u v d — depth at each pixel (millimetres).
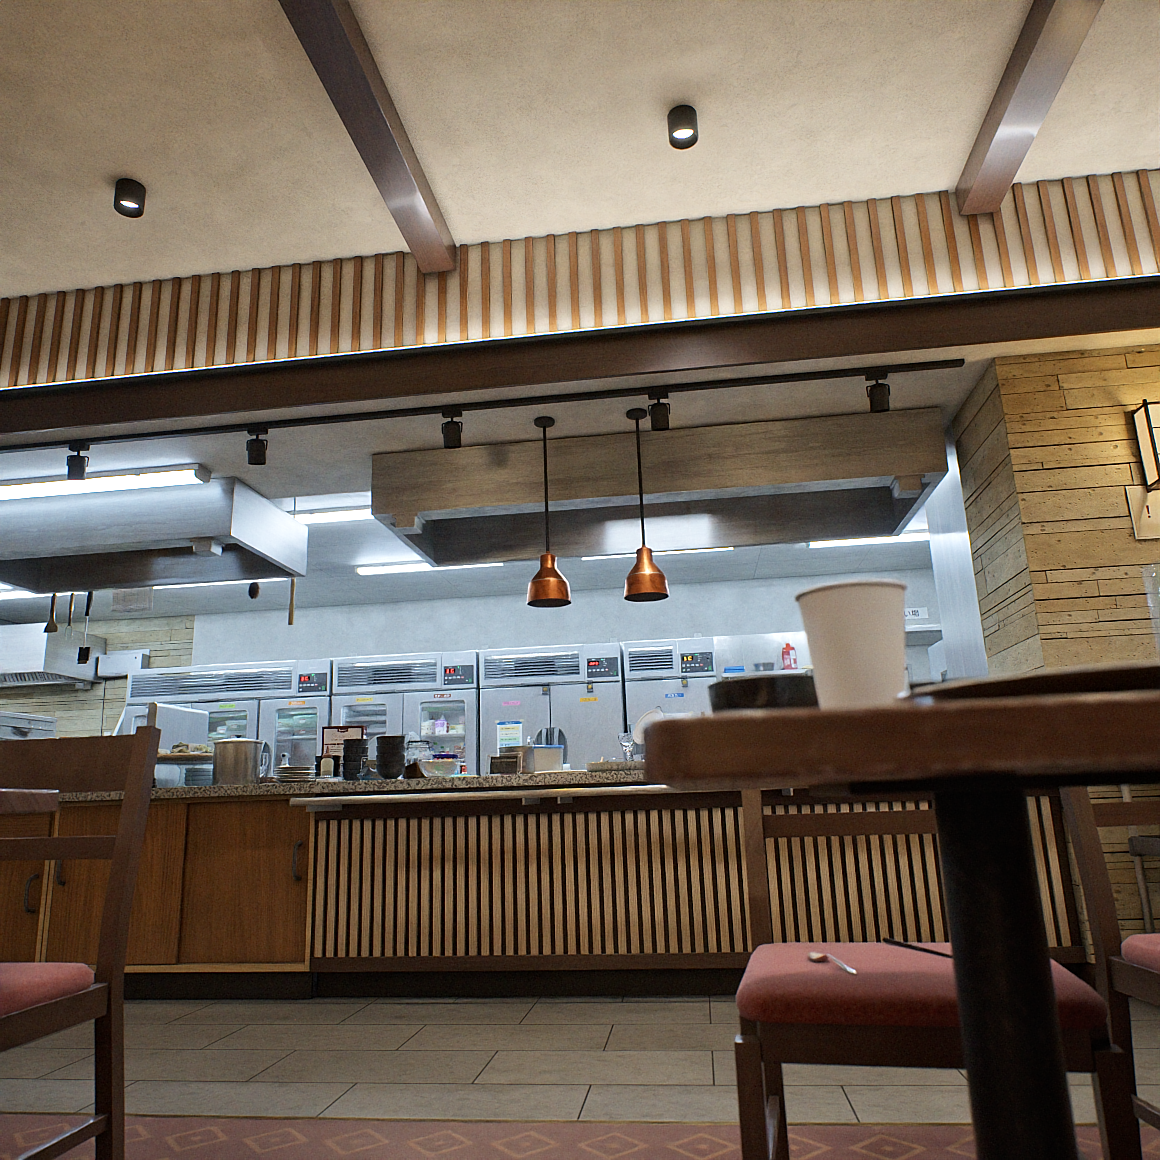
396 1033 2717
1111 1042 1411
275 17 2538
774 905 3077
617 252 3501
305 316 3646
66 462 3825
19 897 3484
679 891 3130
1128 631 3094
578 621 8349
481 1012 2956
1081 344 3315
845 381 3555
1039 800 3052
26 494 4307
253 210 3358
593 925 3142
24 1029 1300
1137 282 3152
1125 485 3222
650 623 8252
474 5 2524
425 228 3312
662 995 3118
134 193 3162
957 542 4004
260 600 8390
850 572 8090
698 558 7436
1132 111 3002
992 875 721
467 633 8467
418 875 3279
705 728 424
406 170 3004
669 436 3946
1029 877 723
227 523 4284
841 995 1089
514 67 2744
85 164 3085
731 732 422
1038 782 647
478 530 4998
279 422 3730
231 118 2905
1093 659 3089
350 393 3509
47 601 8147
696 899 3116
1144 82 2877
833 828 1545
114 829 3476
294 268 3689
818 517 4754
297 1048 2580
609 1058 2380
